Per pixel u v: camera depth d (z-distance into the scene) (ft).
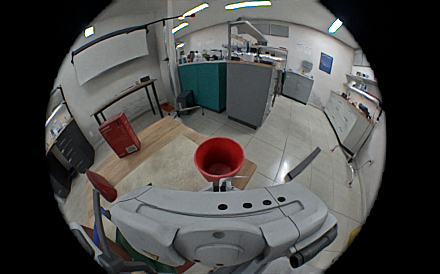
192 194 0.306
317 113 6.381
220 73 4.146
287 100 7.834
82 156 2.112
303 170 2.769
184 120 5.317
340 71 3.041
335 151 3.080
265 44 6.797
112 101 2.532
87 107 2.539
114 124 0.775
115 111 4.482
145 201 0.227
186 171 0.939
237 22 1.960
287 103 7.246
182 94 5.214
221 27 8.114
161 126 1.536
